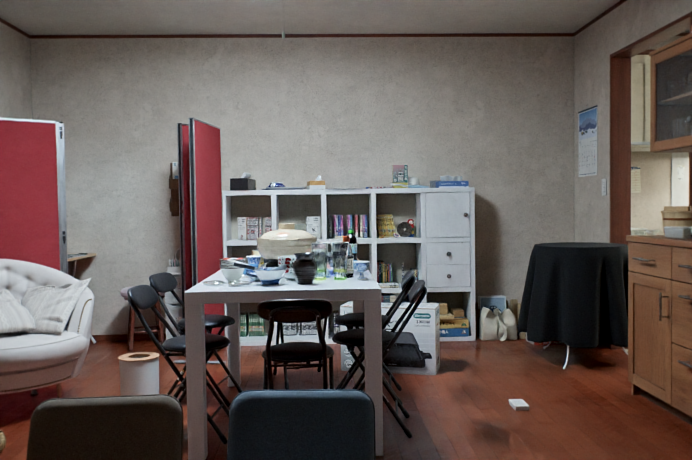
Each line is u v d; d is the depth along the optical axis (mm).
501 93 5334
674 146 3306
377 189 5012
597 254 4119
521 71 5334
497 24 5049
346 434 1978
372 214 5018
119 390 3821
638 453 2749
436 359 4094
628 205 4685
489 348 4801
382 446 2750
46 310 3508
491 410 3352
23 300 3655
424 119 5317
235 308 3845
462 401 3513
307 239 3220
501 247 5380
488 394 3636
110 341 5253
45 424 1943
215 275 3336
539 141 5361
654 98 3497
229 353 3853
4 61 4757
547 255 4262
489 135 5343
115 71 5206
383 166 5317
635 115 5036
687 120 3125
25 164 4316
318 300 2534
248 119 5261
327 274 3129
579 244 4441
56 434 1936
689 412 2990
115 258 5259
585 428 3064
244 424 1997
